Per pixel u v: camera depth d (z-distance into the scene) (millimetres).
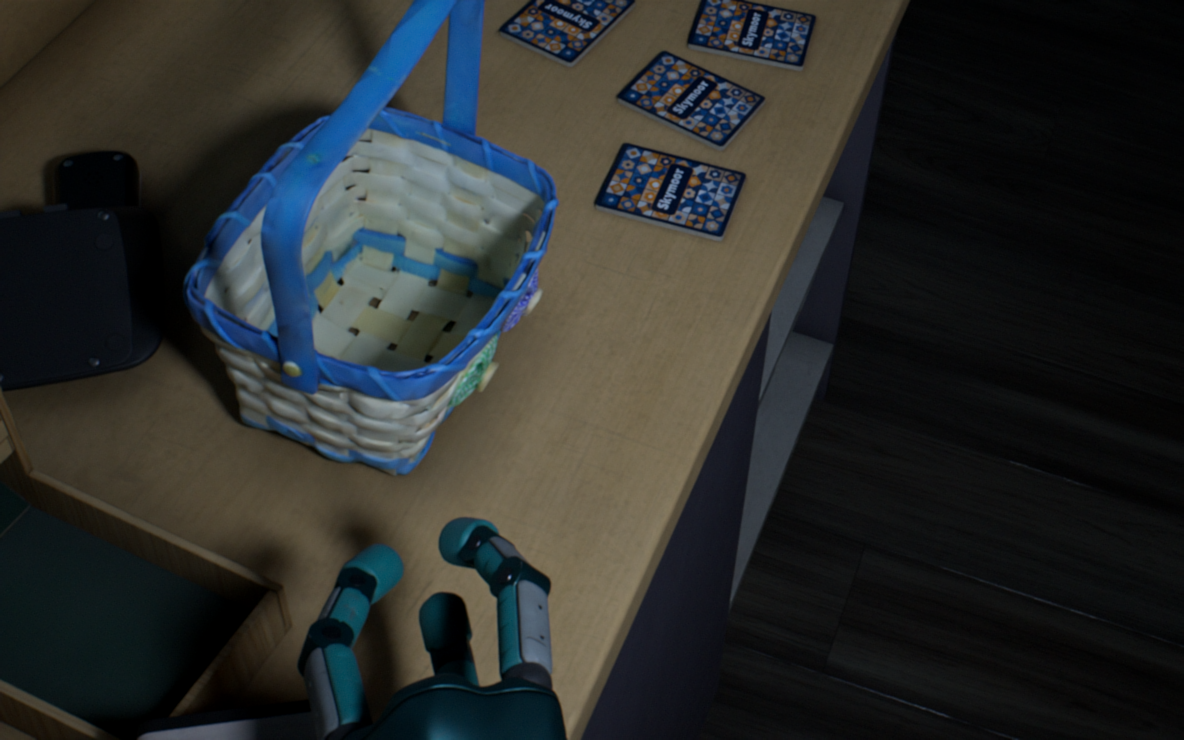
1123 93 2621
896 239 2306
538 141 1080
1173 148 2544
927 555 1939
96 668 772
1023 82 2601
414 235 961
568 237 1024
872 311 2201
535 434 914
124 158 980
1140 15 2779
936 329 2197
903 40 2628
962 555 1947
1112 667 1871
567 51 1143
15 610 786
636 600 866
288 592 822
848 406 2079
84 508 802
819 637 1838
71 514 813
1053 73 2629
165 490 852
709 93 1135
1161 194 2463
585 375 949
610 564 863
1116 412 2143
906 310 2212
